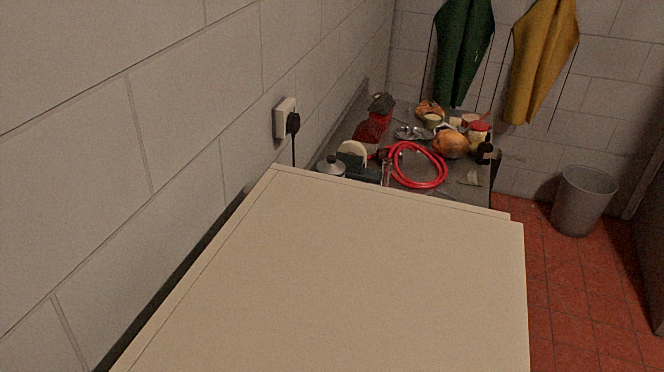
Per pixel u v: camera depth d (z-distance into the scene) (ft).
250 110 3.545
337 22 5.336
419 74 9.454
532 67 8.265
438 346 2.221
